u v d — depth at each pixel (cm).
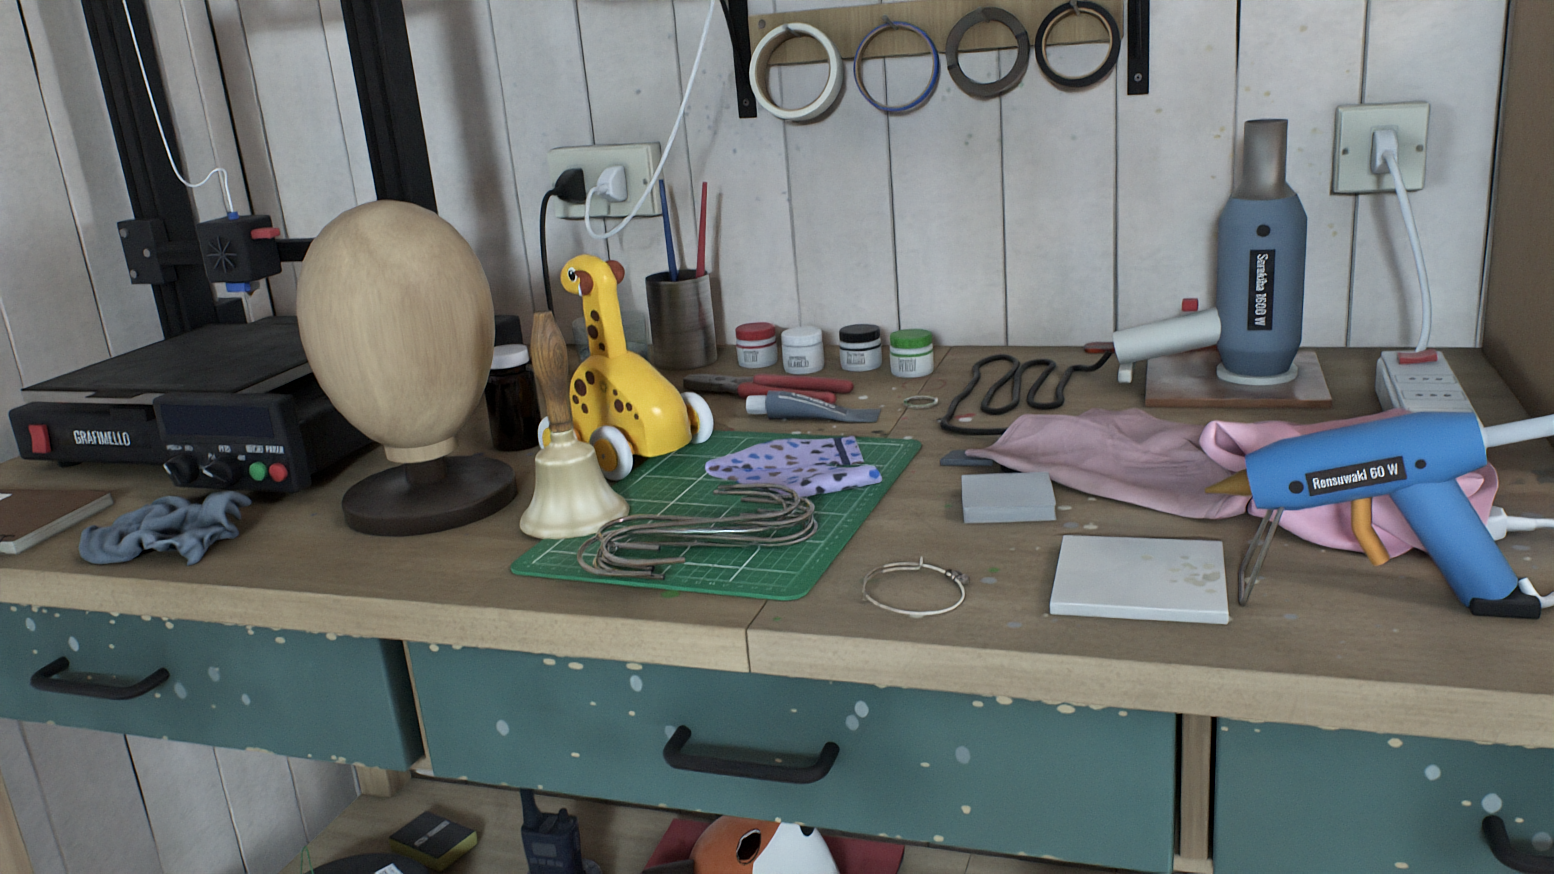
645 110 136.4
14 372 126.8
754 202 135.9
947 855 151.9
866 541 87.0
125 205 139.1
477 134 143.8
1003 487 91.1
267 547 95.3
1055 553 82.6
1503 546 78.2
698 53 116.9
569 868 144.5
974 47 122.0
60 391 110.7
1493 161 112.5
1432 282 117.3
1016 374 119.6
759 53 125.8
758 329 131.1
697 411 106.8
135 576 92.1
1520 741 63.4
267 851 162.9
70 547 98.8
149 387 108.7
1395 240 117.1
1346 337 121.6
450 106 143.7
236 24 149.2
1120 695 69.6
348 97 147.5
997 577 80.0
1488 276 115.6
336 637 88.7
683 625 77.5
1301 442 71.2
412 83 118.1
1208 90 118.0
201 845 152.1
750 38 128.7
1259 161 105.4
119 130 126.6
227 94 153.2
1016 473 93.5
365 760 91.8
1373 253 118.1
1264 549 72.6
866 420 111.6
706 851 145.7
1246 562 77.3
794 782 75.6
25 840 129.4
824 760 76.4
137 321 141.1
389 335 89.9
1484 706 63.4
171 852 147.7
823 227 134.4
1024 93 123.4
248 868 159.7
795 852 142.2
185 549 93.5
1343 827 69.3
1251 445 86.6
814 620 76.5
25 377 128.0
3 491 109.7
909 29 123.4
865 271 134.5
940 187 129.0
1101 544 81.5
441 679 86.8
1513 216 105.6
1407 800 67.6
